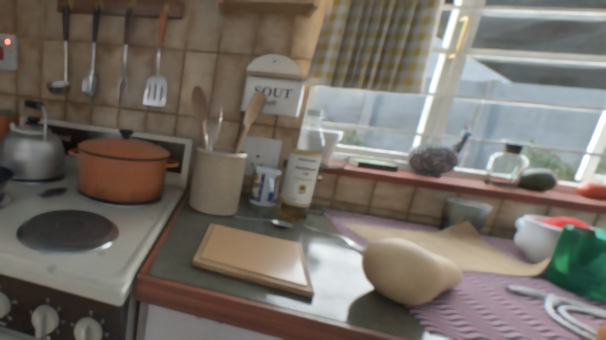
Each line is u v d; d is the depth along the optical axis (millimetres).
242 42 901
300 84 787
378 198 887
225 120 955
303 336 401
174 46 951
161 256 511
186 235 604
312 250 600
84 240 521
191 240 584
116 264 479
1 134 1027
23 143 812
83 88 996
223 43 914
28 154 811
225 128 958
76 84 1055
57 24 1033
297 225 729
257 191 851
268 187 837
